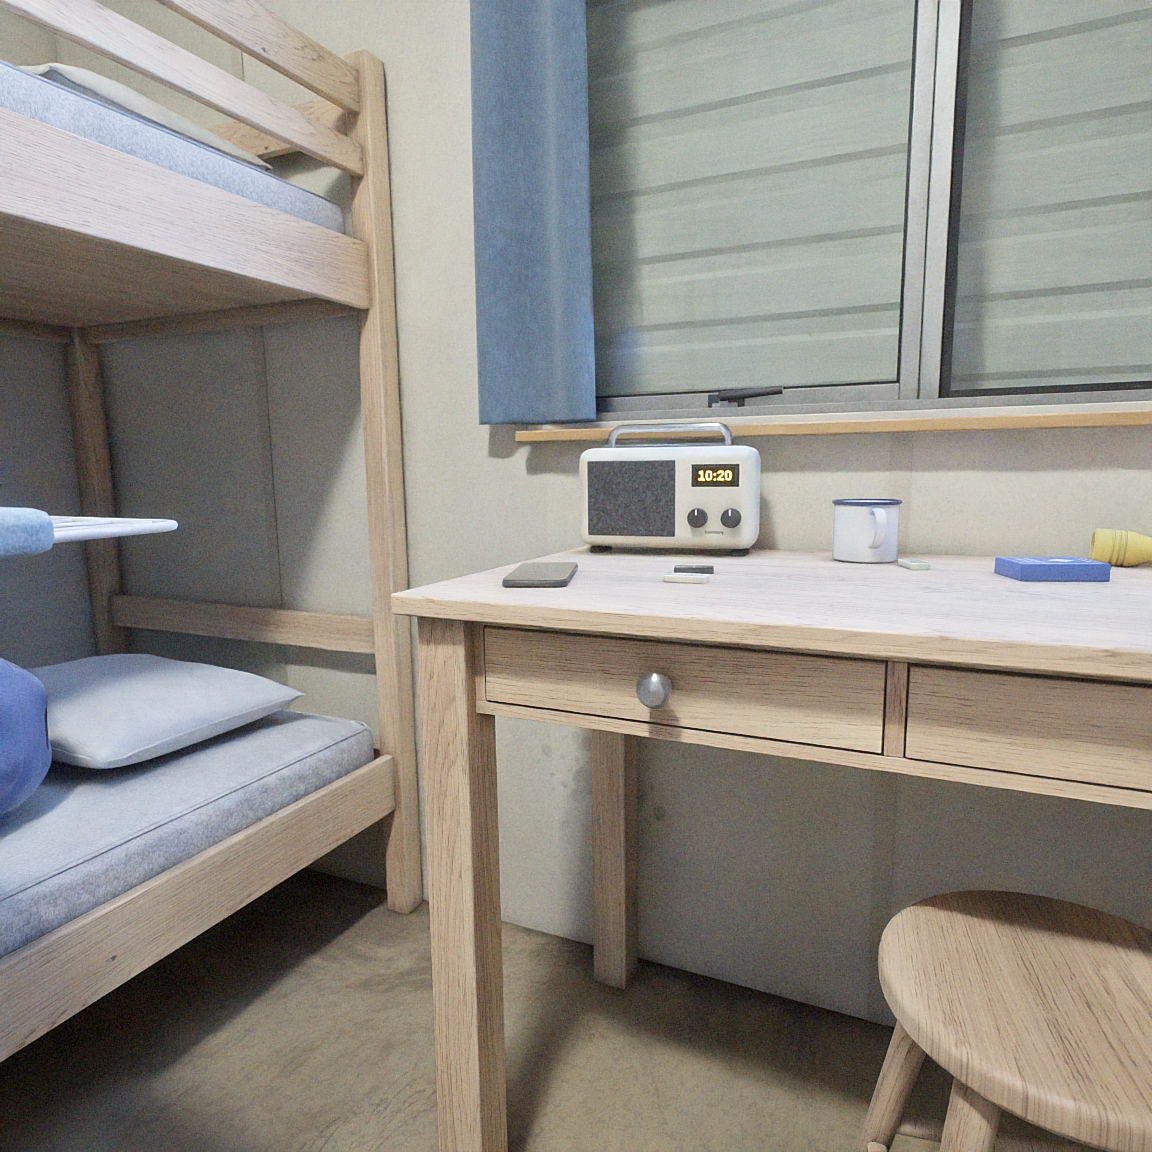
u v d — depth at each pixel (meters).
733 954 1.329
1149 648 0.552
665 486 1.107
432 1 1.321
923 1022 0.615
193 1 1.043
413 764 1.540
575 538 1.346
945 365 1.113
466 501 1.429
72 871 0.982
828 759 0.692
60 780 1.201
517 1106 1.088
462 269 1.367
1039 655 0.576
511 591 0.831
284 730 1.436
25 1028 0.912
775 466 1.188
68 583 1.787
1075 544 1.039
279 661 1.680
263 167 1.352
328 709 1.643
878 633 0.621
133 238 0.982
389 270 1.403
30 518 0.502
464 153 1.335
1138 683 0.594
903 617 0.669
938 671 0.642
